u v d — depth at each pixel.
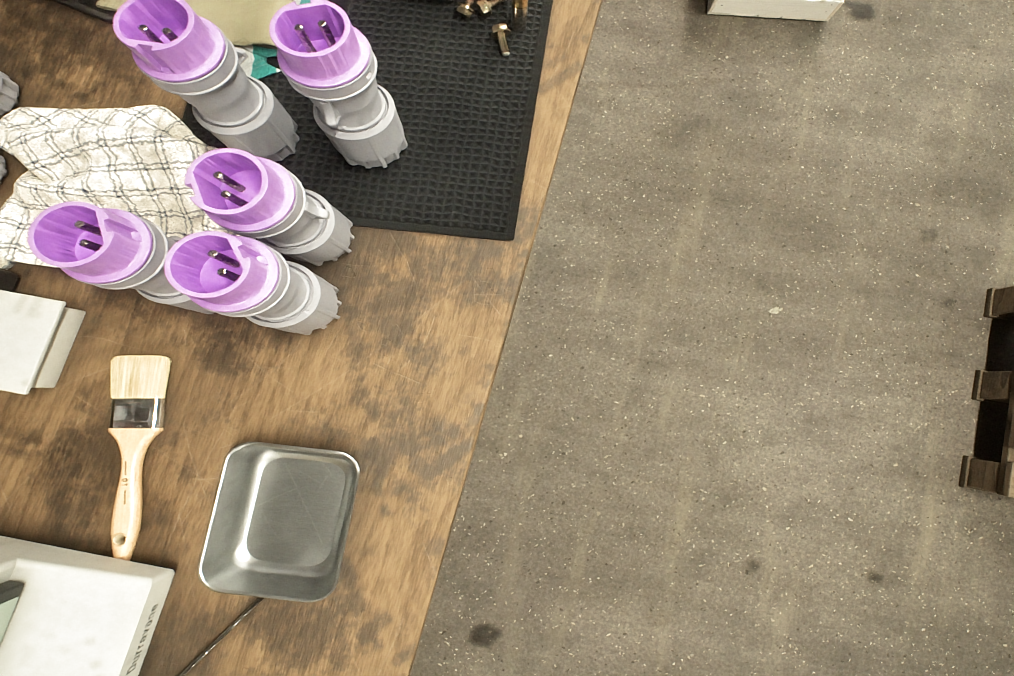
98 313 0.462
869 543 1.287
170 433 0.446
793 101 1.466
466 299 0.464
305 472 0.438
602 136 1.449
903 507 1.300
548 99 0.493
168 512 0.436
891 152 1.443
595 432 1.327
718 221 1.412
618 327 1.368
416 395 0.451
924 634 1.256
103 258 0.305
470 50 0.497
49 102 0.492
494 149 0.482
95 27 0.504
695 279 1.388
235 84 0.372
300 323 0.397
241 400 0.450
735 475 1.312
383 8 0.504
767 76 1.477
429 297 0.464
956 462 1.316
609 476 1.311
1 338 0.424
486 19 0.502
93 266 0.307
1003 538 1.289
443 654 1.249
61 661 0.378
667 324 1.370
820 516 1.297
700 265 1.394
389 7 0.504
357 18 0.502
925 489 1.306
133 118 0.463
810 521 1.295
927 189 1.426
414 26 0.501
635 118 1.458
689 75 1.478
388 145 0.436
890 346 1.361
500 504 1.301
